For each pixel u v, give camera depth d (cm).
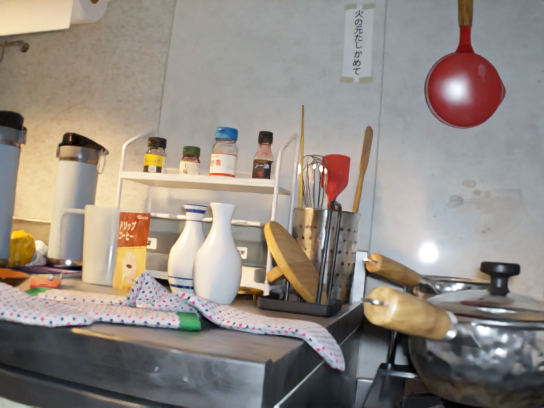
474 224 96.3
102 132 117.4
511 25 97.2
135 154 114.7
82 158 100.0
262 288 89.8
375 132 102.3
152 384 40.2
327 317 70.6
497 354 46.4
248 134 108.7
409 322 36.9
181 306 55.6
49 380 42.9
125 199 114.4
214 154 97.9
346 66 104.7
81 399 41.2
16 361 43.6
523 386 46.5
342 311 79.2
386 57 102.9
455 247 96.9
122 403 40.3
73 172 99.4
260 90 108.9
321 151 104.7
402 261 99.1
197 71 112.9
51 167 120.2
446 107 91.7
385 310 35.5
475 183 96.9
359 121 103.3
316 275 80.9
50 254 99.3
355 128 103.4
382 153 101.7
